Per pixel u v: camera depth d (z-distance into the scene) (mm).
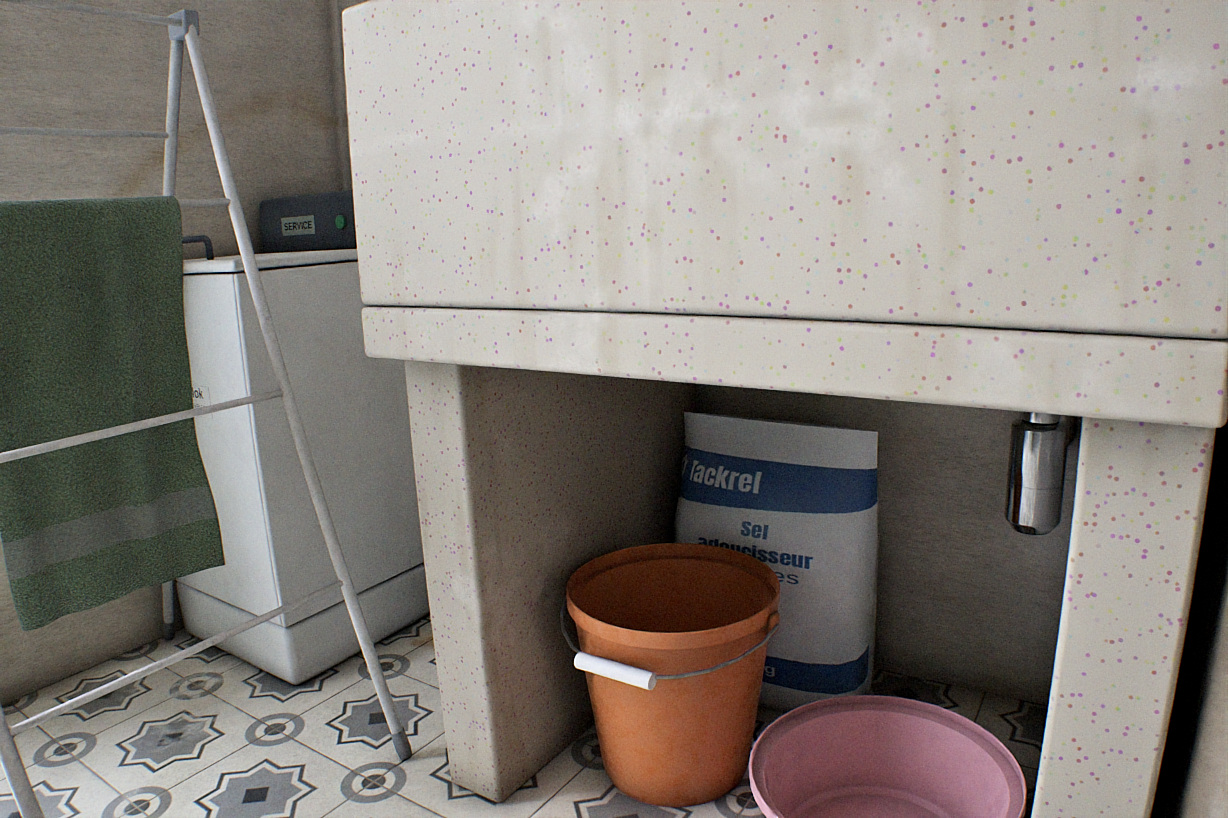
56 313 779
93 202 806
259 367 1068
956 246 485
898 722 888
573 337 653
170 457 909
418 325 744
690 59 552
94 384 821
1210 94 395
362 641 978
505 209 664
